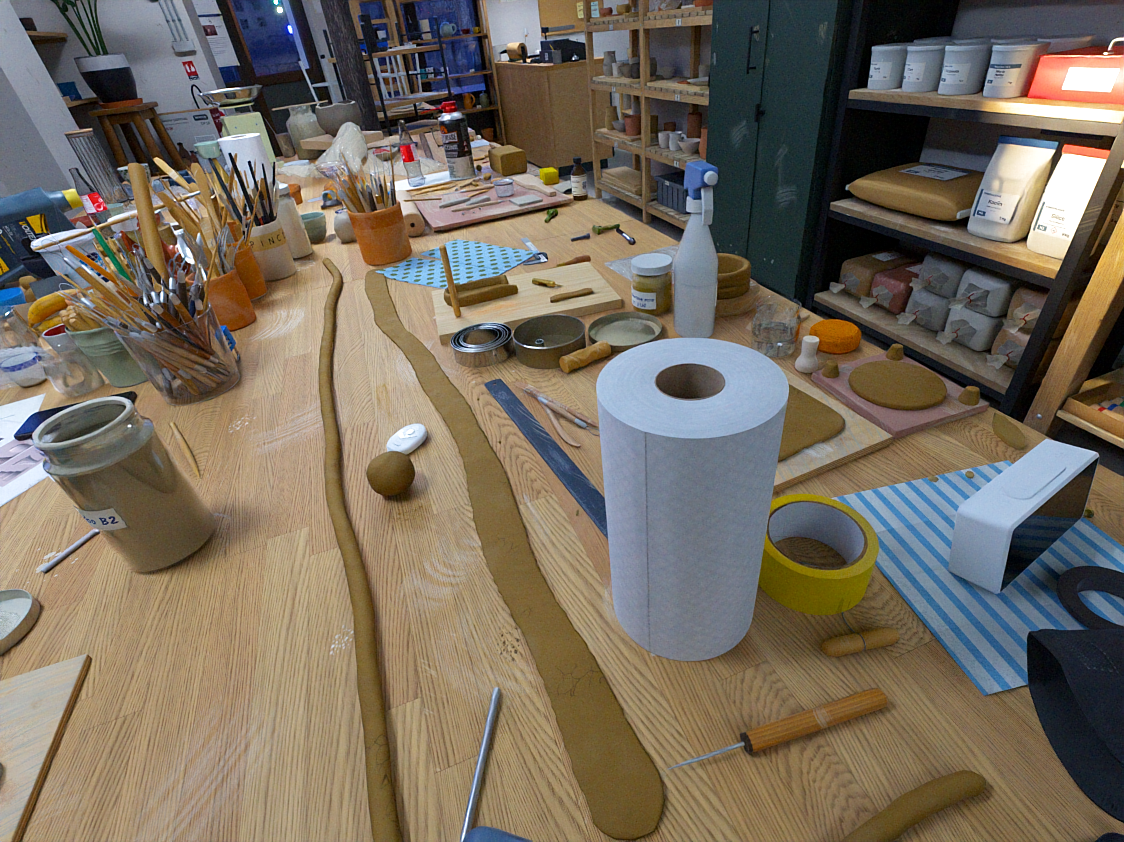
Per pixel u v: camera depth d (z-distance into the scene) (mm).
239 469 729
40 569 607
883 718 407
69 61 4168
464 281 1193
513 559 554
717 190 2913
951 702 411
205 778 419
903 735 396
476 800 385
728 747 394
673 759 398
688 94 3082
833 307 2454
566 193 1709
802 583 463
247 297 1109
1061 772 369
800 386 738
